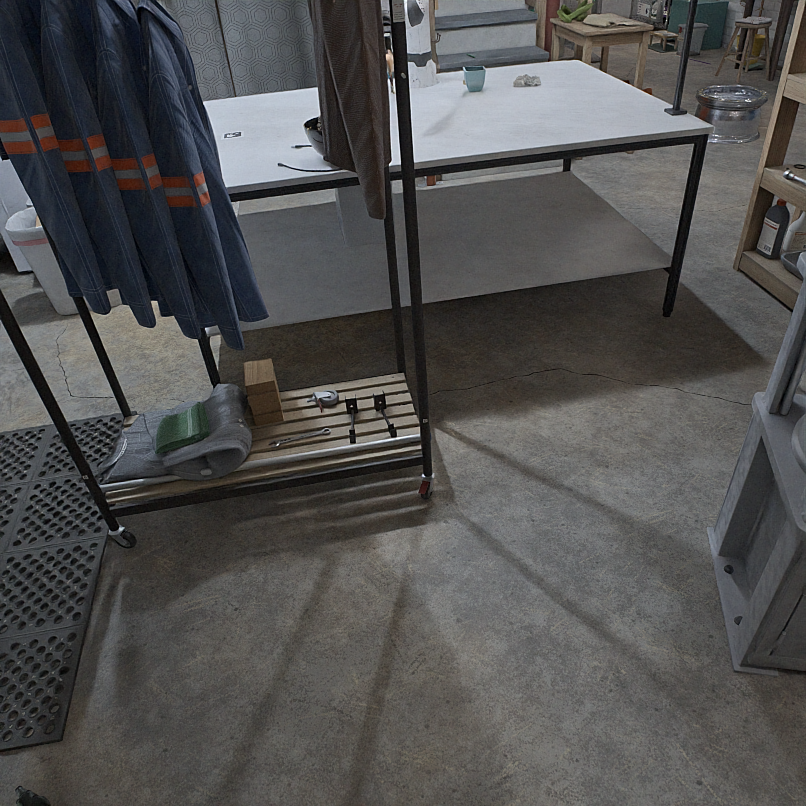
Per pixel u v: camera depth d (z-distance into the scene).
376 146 1.244
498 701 1.470
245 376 1.983
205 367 2.618
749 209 2.787
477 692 1.490
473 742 1.402
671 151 4.269
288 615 1.686
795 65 2.412
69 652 1.638
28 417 2.435
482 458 2.099
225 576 1.797
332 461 1.883
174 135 1.326
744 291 2.806
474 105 2.598
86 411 2.440
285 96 2.940
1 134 1.300
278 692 1.521
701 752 1.350
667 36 6.643
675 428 2.148
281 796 1.340
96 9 1.272
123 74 1.286
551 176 3.406
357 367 2.546
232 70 5.840
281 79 6.011
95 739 1.457
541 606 1.657
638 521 1.852
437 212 3.124
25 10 1.286
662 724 1.402
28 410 2.470
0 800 1.361
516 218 3.008
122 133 1.322
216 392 2.068
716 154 4.176
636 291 2.864
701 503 1.887
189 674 1.571
